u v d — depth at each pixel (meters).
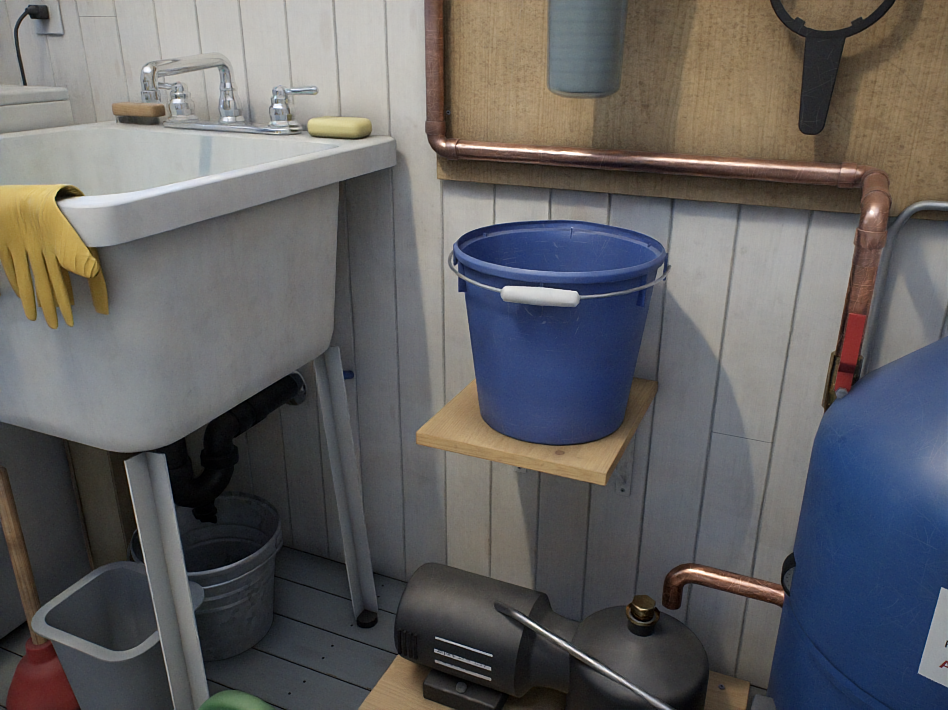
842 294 1.060
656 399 1.221
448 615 1.153
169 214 0.815
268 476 1.628
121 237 0.764
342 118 1.204
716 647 1.333
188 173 1.298
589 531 1.355
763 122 1.010
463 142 1.156
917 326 1.036
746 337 1.132
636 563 1.340
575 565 1.392
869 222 0.834
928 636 0.735
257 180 0.932
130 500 1.421
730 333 1.139
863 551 0.776
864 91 0.954
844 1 0.930
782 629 0.959
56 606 1.117
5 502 1.150
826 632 0.841
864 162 0.980
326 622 1.464
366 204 1.310
